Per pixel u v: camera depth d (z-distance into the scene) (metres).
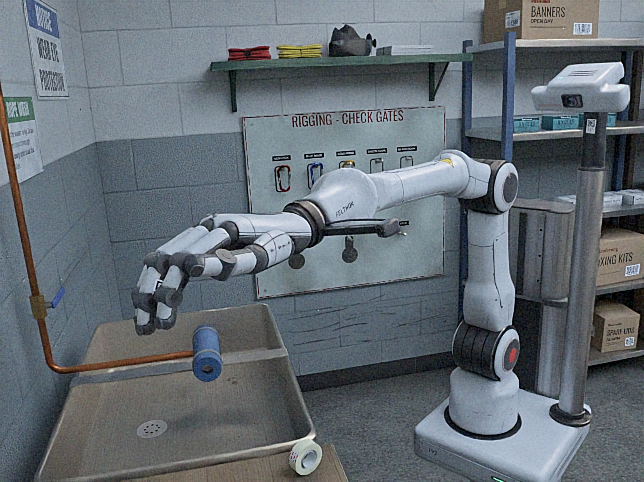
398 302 2.763
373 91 2.465
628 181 2.860
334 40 2.222
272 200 2.460
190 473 0.898
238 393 1.415
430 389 2.730
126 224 2.360
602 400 2.542
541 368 1.268
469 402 1.148
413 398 2.659
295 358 2.708
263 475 0.887
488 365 1.095
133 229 2.372
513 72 2.171
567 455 1.104
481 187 0.984
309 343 2.704
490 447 1.102
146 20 2.178
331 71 2.400
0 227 1.098
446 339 2.885
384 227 0.652
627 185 2.865
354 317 2.727
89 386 1.321
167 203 2.378
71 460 1.094
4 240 1.113
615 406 2.487
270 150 2.402
